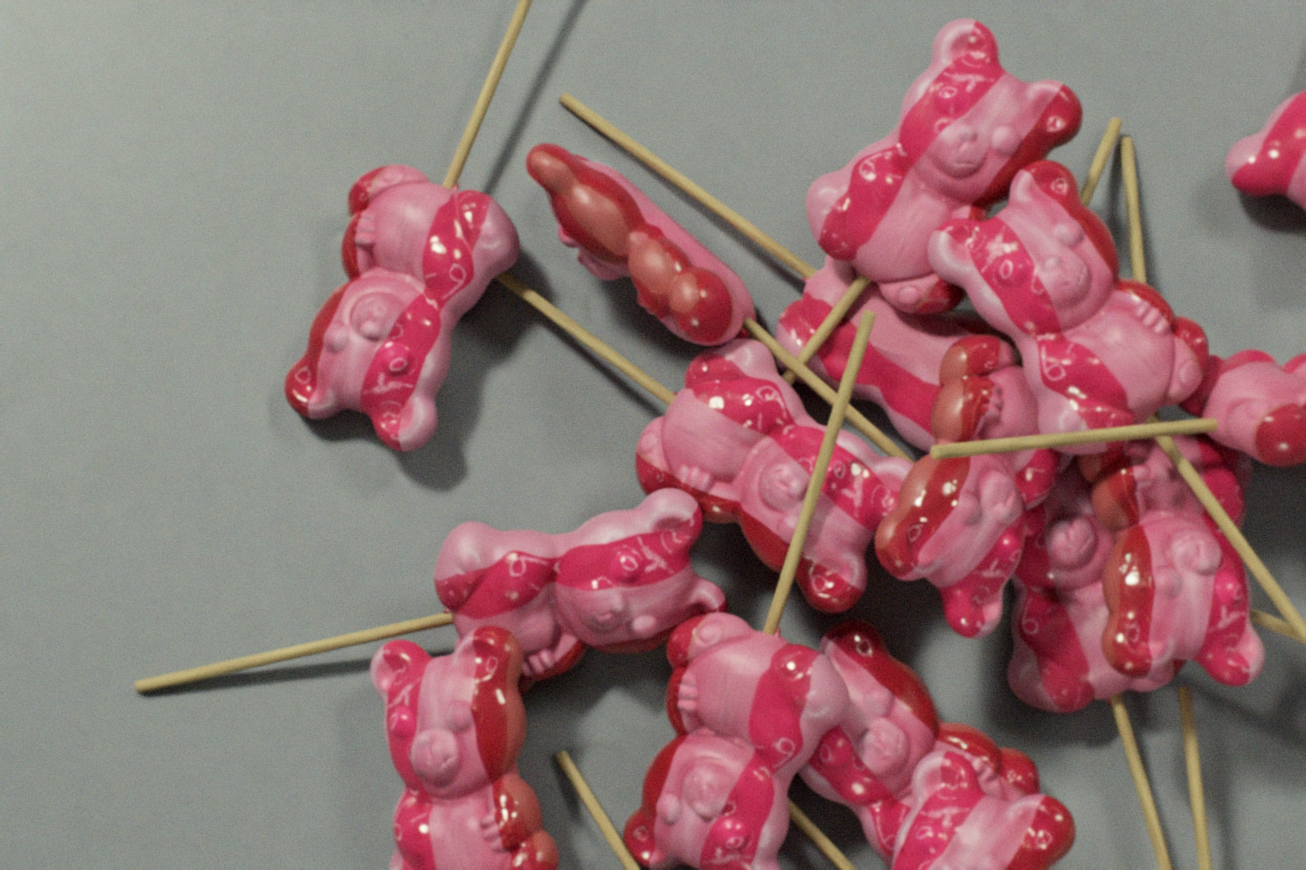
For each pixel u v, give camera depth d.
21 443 0.981
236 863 0.957
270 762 0.963
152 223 0.994
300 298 0.990
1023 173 0.937
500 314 0.989
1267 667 0.970
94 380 0.985
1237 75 1.005
